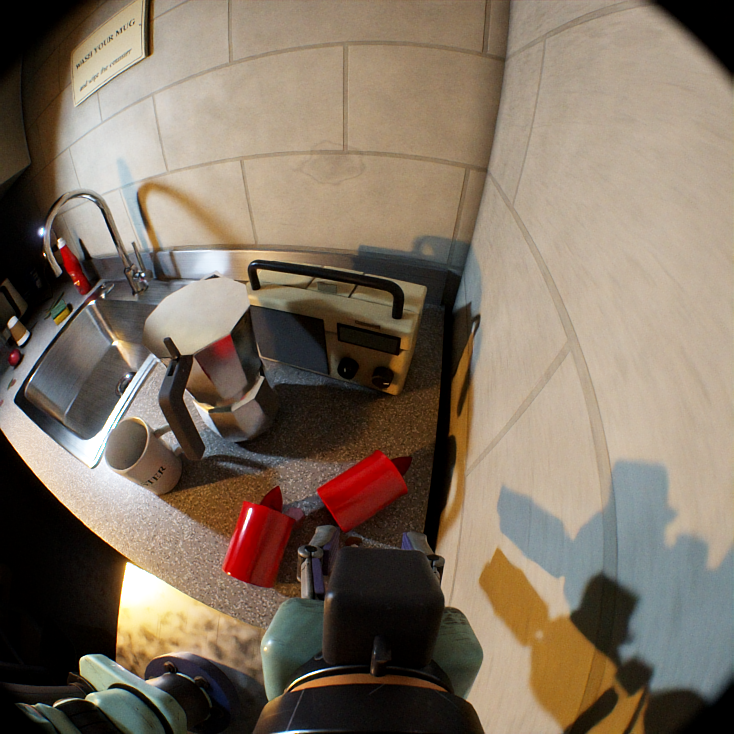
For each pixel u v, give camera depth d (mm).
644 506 60
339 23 202
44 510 940
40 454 339
